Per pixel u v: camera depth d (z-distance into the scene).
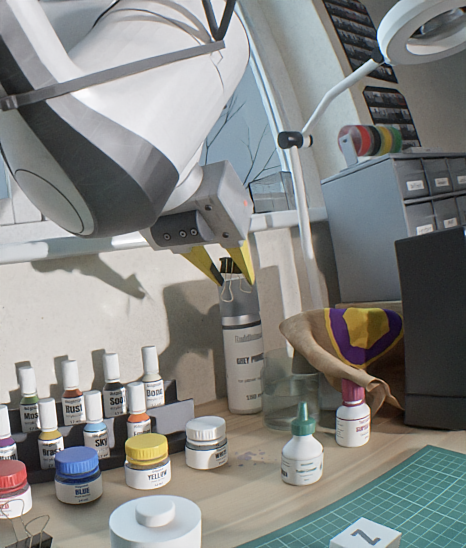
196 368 0.540
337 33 0.655
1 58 0.162
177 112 0.185
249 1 0.837
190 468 0.337
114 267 0.555
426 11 0.197
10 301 0.541
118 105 0.178
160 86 0.182
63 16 0.248
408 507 0.152
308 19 0.692
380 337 0.332
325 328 0.357
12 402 0.522
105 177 0.180
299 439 0.256
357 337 0.341
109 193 0.184
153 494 0.305
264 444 0.340
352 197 0.470
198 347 0.545
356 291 0.478
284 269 0.569
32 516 0.305
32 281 0.546
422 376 0.239
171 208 0.340
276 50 0.818
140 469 0.317
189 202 0.332
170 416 0.425
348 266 0.492
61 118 0.171
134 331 0.544
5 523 0.298
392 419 0.278
